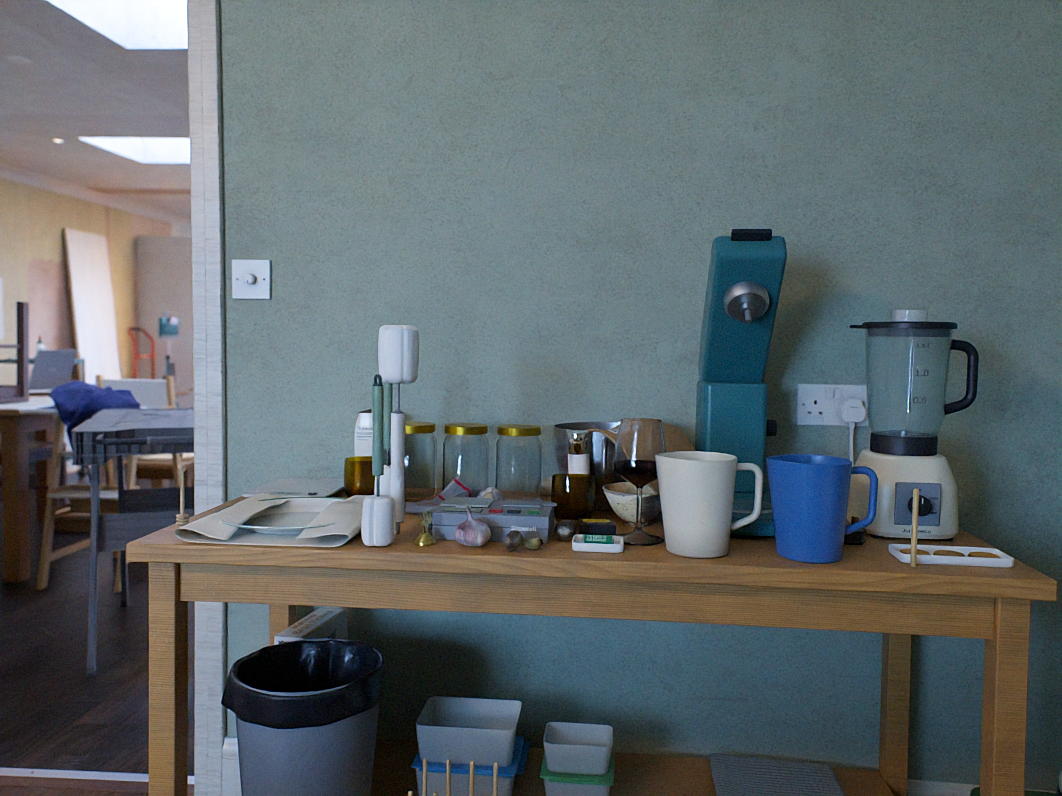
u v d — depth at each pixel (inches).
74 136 235.74
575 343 74.04
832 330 71.97
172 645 55.18
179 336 360.51
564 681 76.02
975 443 71.48
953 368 71.27
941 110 70.11
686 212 72.47
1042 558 71.58
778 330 72.38
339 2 74.10
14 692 104.35
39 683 106.96
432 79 73.77
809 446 72.74
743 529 57.08
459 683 76.93
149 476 169.16
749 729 74.74
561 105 72.89
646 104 72.23
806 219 71.60
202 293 76.45
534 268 73.97
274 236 75.94
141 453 108.30
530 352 74.46
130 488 146.30
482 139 73.69
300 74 74.81
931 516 57.38
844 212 71.29
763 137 71.51
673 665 75.02
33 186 297.75
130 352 356.81
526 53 72.89
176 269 358.79
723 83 71.55
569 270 73.70
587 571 51.46
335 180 75.11
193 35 75.05
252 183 75.82
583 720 76.08
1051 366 70.56
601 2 72.06
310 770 57.81
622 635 75.27
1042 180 69.74
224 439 77.27
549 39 72.64
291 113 75.10
